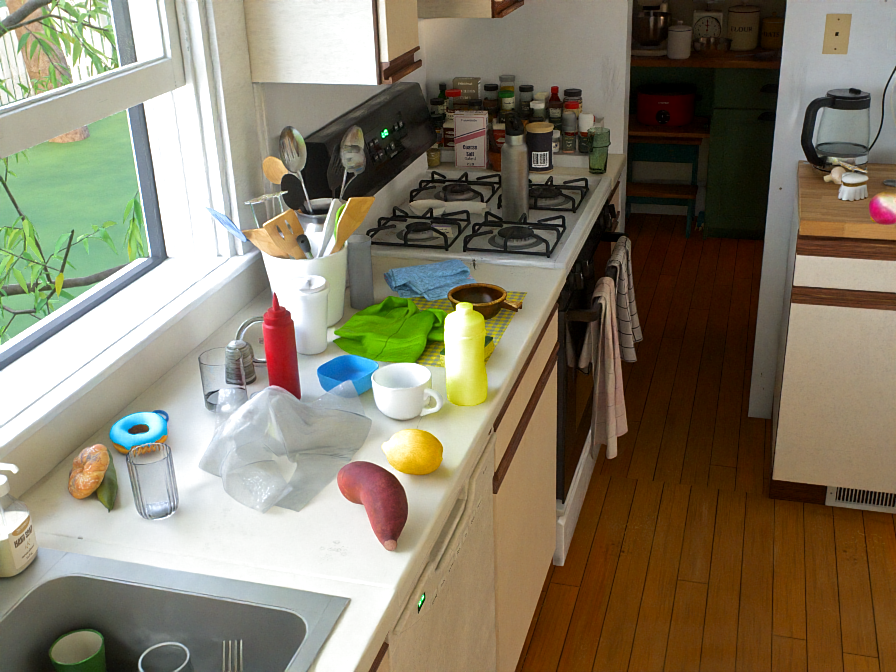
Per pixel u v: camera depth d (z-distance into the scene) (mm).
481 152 3284
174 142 2202
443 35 3423
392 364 1875
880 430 2933
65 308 2102
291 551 1497
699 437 3549
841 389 2917
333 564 1465
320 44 2205
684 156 5539
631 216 5726
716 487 3268
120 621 1473
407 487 1639
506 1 3101
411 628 1560
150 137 2212
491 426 1865
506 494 2139
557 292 2394
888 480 2987
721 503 3187
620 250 2972
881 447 2953
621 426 2939
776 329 3510
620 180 3453
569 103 3290
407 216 2892
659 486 3284
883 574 2851
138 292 2144
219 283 2170
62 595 1469
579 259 2740
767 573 2872
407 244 2679
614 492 3262
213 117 2170
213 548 1510
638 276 4914
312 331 2064
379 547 1498
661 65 5004
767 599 2773
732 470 3354
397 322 2156
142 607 1449
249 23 2231
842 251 2772
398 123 2975
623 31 3259
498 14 3060
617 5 3233
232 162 2225
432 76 3489
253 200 2198
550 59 3357
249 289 2350
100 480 1617
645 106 5255
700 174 5612
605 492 3264
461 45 3420
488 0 3041
